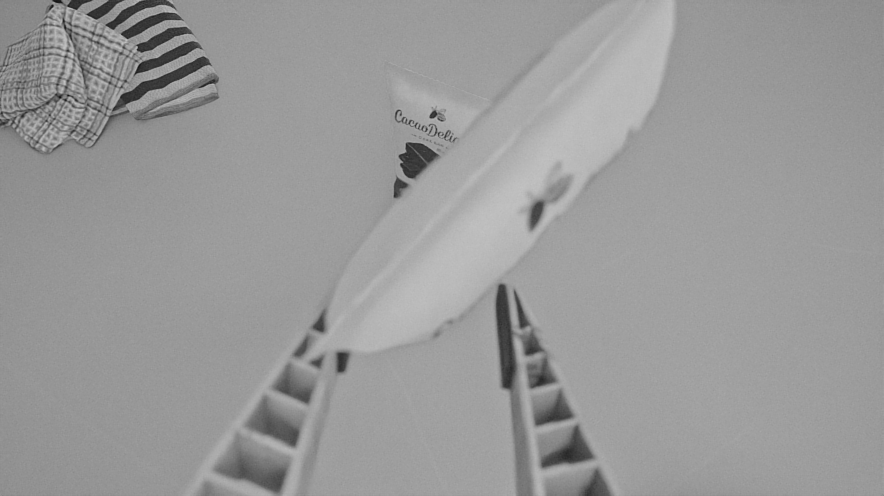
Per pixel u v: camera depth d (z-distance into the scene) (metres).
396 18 0.642
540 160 0.093
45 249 0.521
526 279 0.526
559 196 0.103
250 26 0.630
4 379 0.475
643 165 0.578
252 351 0.491
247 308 0.506
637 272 0.532
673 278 0.531
